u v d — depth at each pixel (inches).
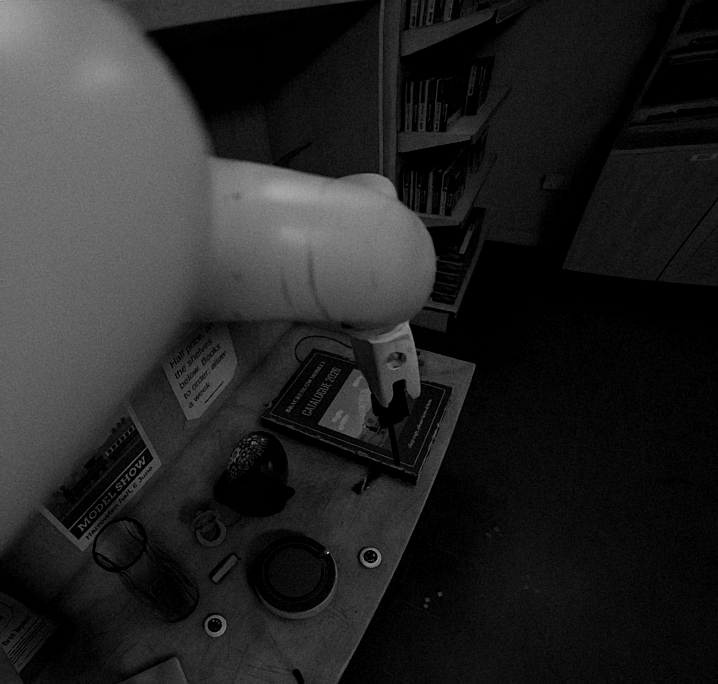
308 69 22.12
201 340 28.27
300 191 6.95
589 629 38.26
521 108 77.25
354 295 7.72
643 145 60.84
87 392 2.57
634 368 61.14
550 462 53.24
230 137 23.95
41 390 2.24
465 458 57.48
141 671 19.82
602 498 47.62
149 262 2.55
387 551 21.96
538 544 45.84
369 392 29.19
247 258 6.85
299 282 7.31
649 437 51.94
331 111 23.28
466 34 74.36
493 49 73.58
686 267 67.58
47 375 2.24
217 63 20.90
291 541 22.42
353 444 26.30
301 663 18.71
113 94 2.02
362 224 7.22
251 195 6.68
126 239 2.33
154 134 2.28
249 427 30.92
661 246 67.67
